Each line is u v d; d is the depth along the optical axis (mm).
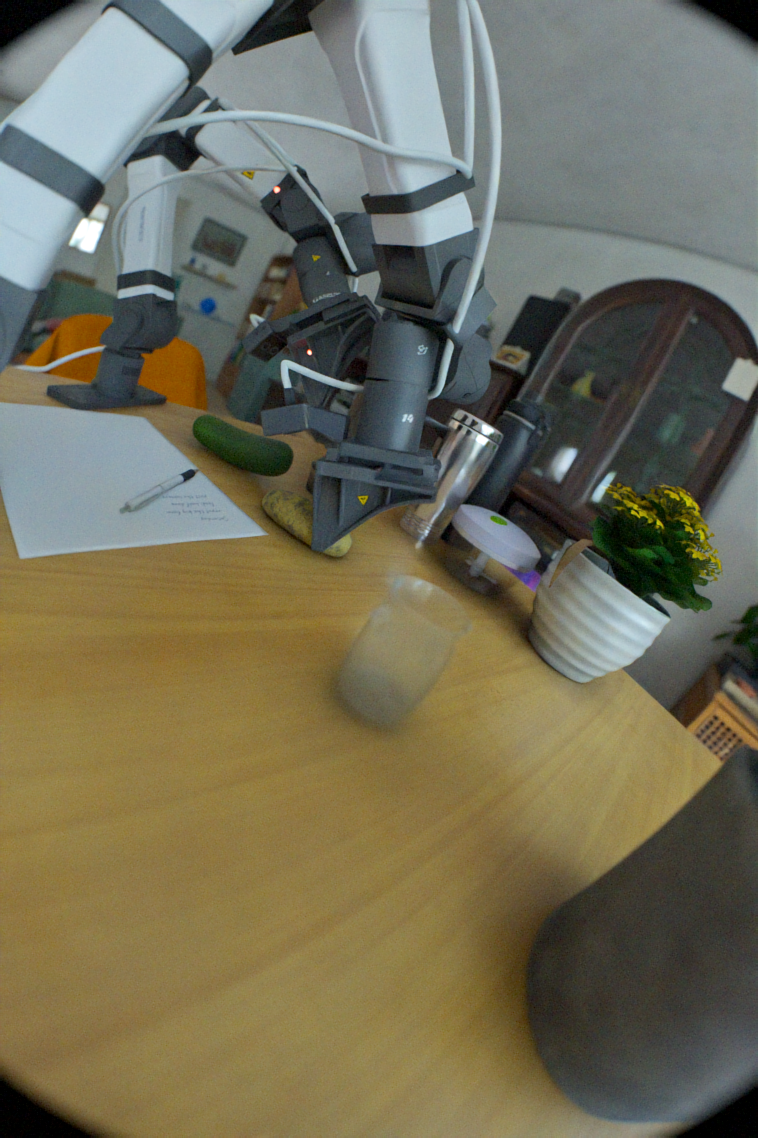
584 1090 63
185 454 421
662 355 1230
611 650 353
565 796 232
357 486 329
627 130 909
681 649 1492
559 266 1912
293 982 89
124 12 59
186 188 3293
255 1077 57
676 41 442
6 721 110
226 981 81
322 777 172
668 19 387
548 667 401
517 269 2113
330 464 307
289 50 1067
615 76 689
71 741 122
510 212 2018
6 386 334
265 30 120
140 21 65
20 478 228
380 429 313
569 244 1854
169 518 294
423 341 287
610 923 99
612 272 1691
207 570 265
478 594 488
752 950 51
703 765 368
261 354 434
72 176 101
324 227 361
